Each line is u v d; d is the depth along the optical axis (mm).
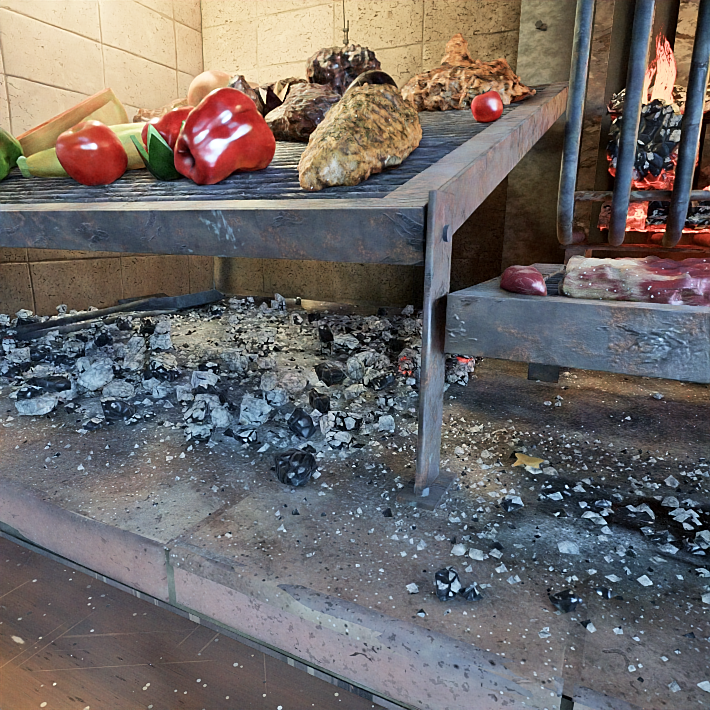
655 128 736
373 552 331
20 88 1049
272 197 451
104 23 1195
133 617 352
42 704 286
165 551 336
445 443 497
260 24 1377
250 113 535
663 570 318
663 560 318
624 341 303
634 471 448
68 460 453
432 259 346
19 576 391
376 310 1306
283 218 390
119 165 623
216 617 325
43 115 1098
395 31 1225
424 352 362
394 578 307
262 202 414
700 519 367
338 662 285
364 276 1394
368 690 282
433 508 377
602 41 1018
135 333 949
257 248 415
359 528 358
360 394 595
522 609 282
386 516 366
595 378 733
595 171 1070
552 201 1143
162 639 333
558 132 1110
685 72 970
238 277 1582
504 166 549
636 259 354
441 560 322
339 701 291
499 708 245
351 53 962
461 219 427
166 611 358
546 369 704
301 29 1329
